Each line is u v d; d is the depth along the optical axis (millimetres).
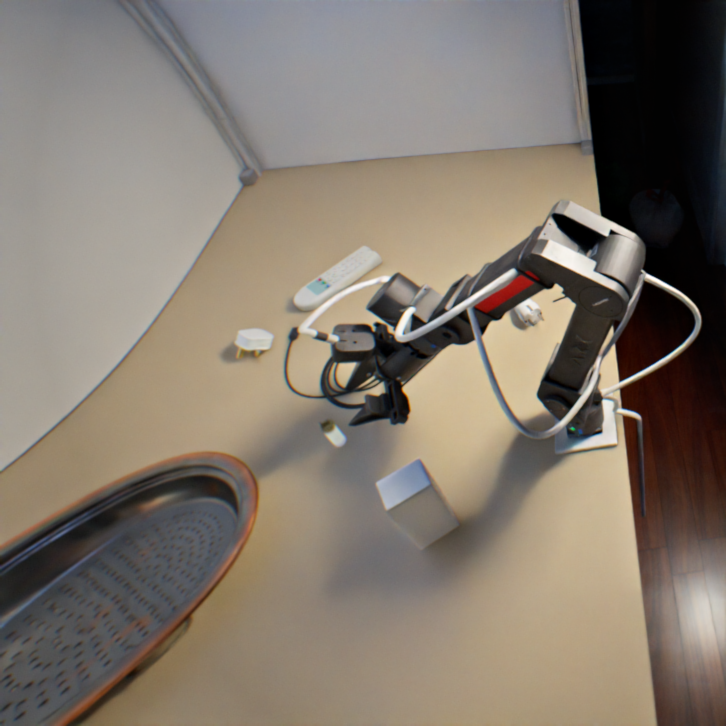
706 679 1241
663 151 2737
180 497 780
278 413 876
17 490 823
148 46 1078
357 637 664
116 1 1043
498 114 1335
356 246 1150
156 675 669
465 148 1387
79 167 929
